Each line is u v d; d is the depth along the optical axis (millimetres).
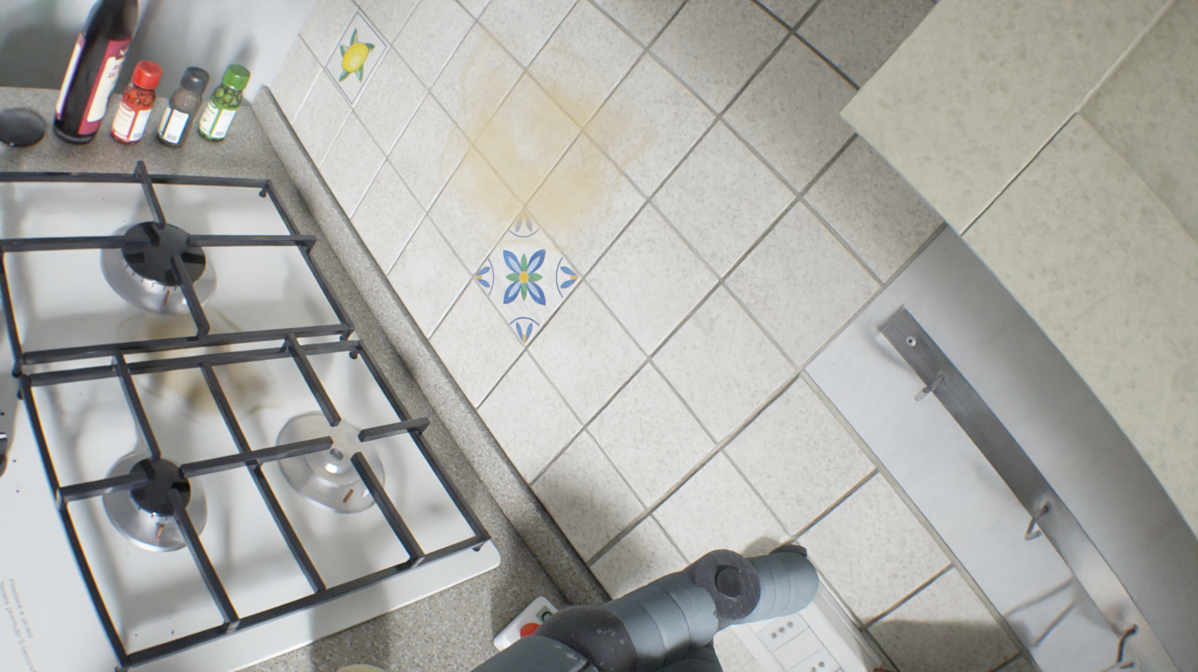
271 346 745
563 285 746
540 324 765
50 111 731
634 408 714
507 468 799
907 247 563
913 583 580
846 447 605
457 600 685
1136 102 229
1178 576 460
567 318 747
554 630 120
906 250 564
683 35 649
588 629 119
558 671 110
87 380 545
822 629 589
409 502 727
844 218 589
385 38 869
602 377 731
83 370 539
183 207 789
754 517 656
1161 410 230
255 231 848
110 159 759
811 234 606
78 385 551
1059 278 249
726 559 138
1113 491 492
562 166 734
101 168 739
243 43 1067
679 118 661
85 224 667
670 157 670
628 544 731
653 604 128
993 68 253
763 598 138
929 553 571
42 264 596
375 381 814
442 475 749
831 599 614
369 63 882
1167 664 459
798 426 627
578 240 731
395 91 858
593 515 751
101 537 482
